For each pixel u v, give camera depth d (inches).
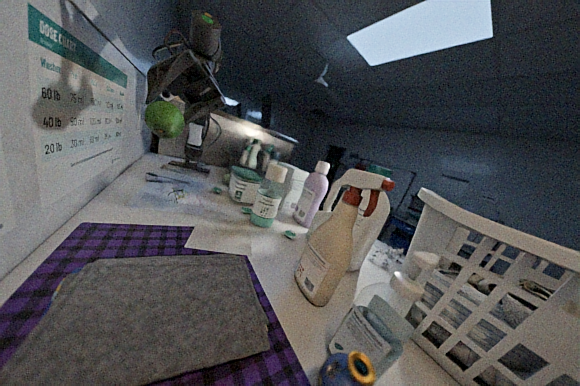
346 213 11.13
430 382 9.08
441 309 10.19
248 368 7.28
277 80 142.83
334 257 11.04
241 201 25.90
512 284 7.67
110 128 16.28
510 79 58.52
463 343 9.85
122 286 7.69
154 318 6.96
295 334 9.63
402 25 55.13
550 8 35.39
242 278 11.01
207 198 24.01
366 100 123.12
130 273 8.46
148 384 5.69
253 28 83.99
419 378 9.14
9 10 5.47
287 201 29.33
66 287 6.92
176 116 11.20
